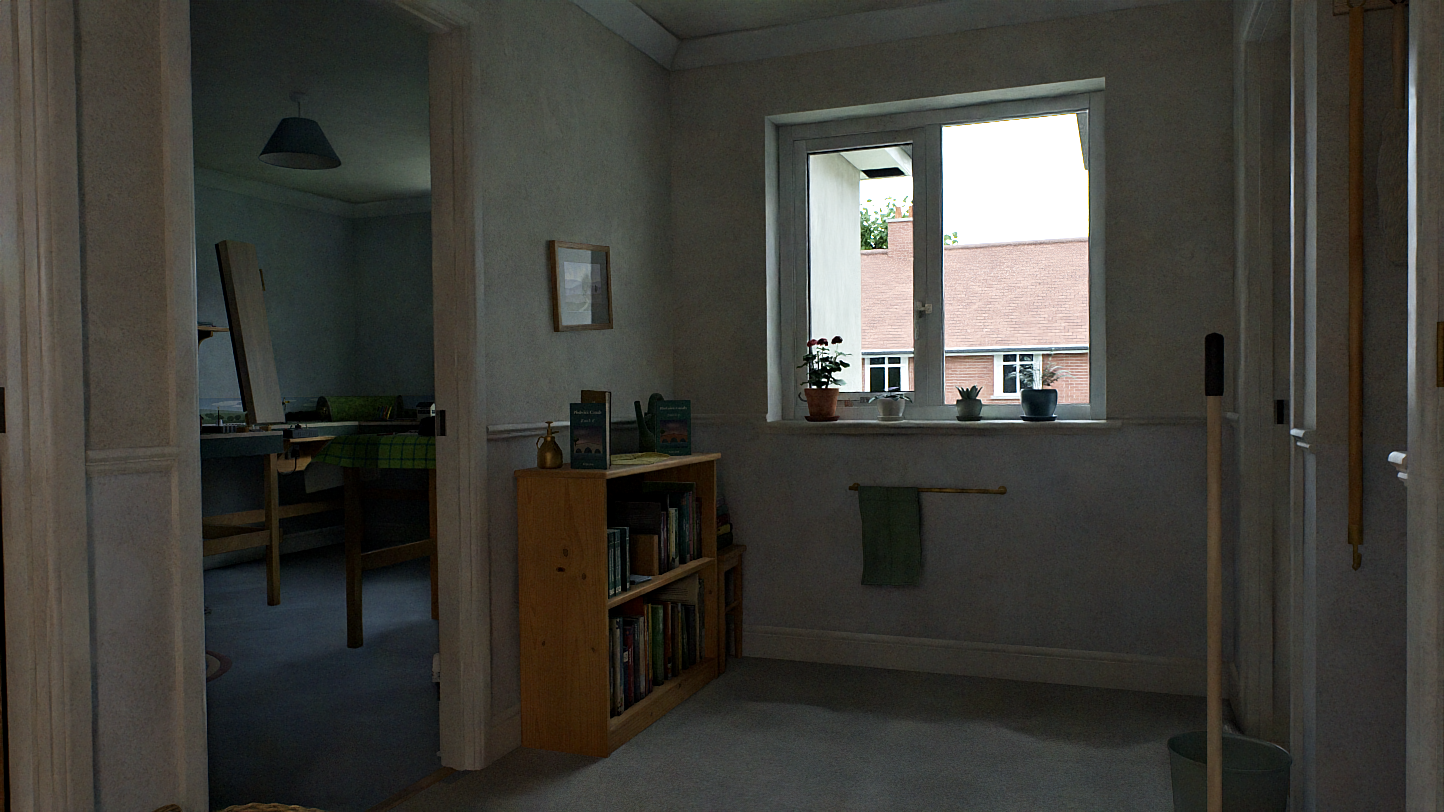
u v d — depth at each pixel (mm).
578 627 2831
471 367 2707
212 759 2838
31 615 1646
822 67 3717
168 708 1852
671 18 3606
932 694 3362
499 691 2843
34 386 1638
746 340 3851
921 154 3777
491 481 2810
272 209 6443
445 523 2742
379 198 6840
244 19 3568
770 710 3214
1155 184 3324
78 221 1676
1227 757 2164
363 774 2712
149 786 1815
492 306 2817
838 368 3797
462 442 2716
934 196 3746
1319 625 1912
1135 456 3367
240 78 4228
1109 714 3135
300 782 2661
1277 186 2844
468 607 2723
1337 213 1884
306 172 6019
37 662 1652
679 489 3529
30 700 1644
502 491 2860
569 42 3218
